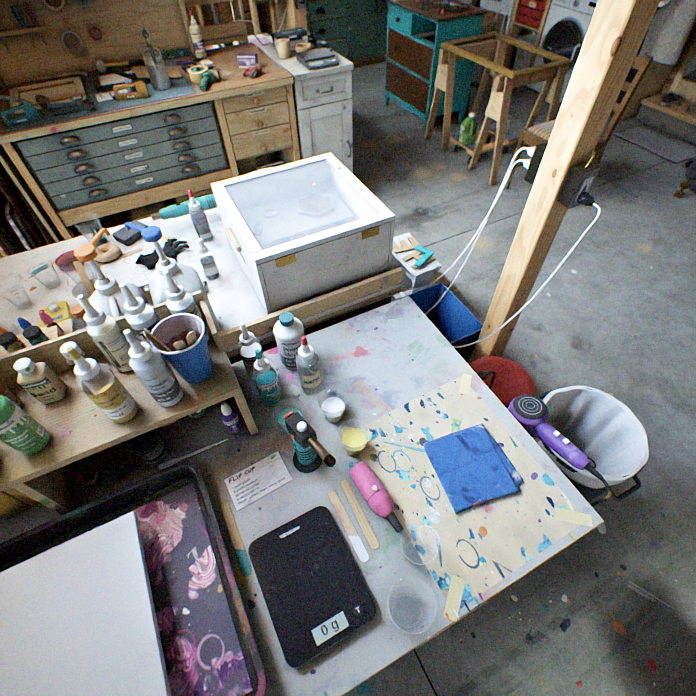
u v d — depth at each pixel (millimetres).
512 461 890
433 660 1357
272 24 4688
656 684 1304
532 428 955
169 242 1342
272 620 701
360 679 663
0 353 897
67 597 674
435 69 3393
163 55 2482
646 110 3783
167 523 817
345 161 2838
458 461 883
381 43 4804
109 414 724
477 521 813
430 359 1069
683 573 1500
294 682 662
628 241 2729
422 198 3103
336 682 661
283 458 905
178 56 2520
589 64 950
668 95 3654
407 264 1952
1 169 2307
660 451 1799
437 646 1380
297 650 674
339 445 922
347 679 663
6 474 695
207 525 816
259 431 948
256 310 1166
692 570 1505
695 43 3486
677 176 3235
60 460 710
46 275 1281
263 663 679
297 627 694
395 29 3612
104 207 2347
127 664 617
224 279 1252
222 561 773
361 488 826
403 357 1075
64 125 1970
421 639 695
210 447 925
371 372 1047
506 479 856
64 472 864
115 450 925
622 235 2771
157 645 632
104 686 601
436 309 2103
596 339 2205
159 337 752
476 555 775
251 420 899
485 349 1763
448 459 886
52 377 762
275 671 672
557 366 2098
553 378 2053
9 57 2220
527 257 1349
